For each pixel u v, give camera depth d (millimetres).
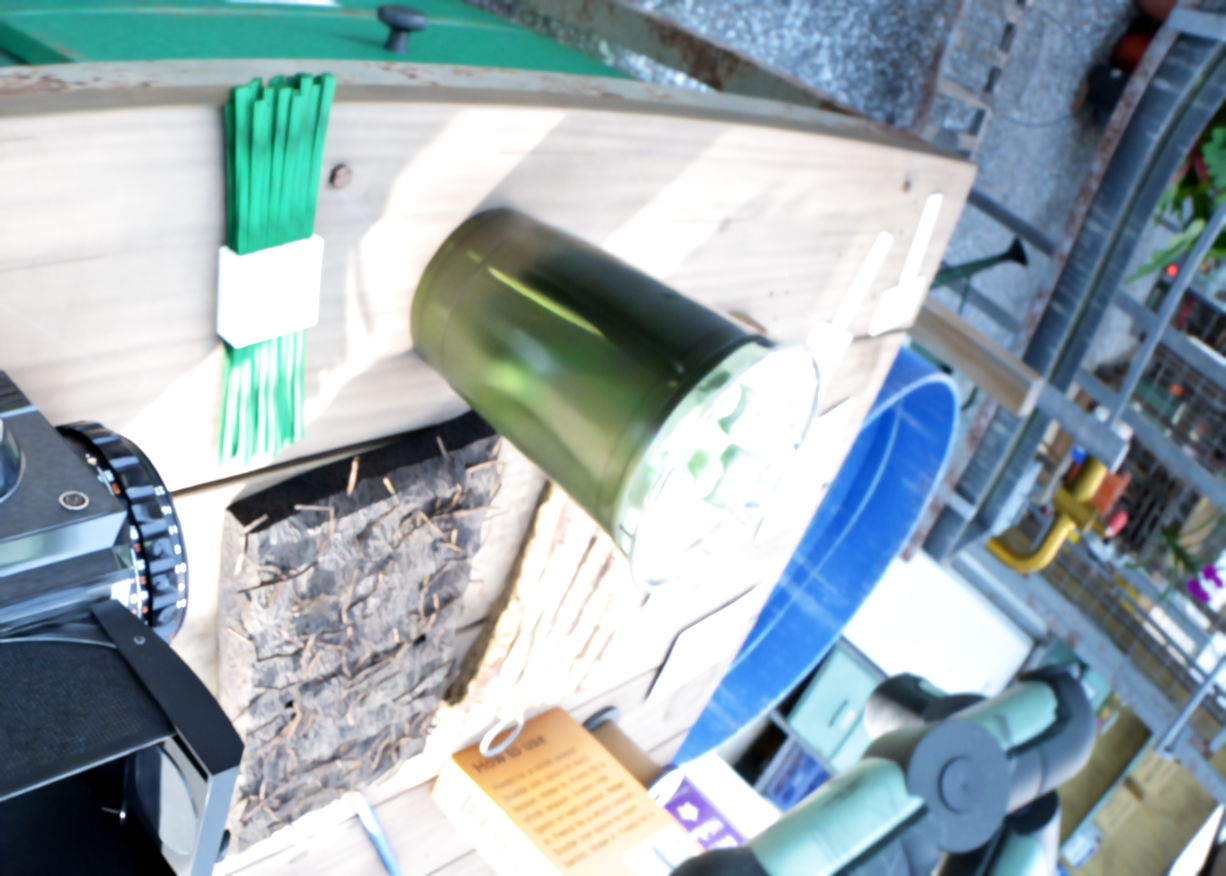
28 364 312
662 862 639
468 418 445
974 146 2016
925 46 1973
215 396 363
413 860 768
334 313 368
